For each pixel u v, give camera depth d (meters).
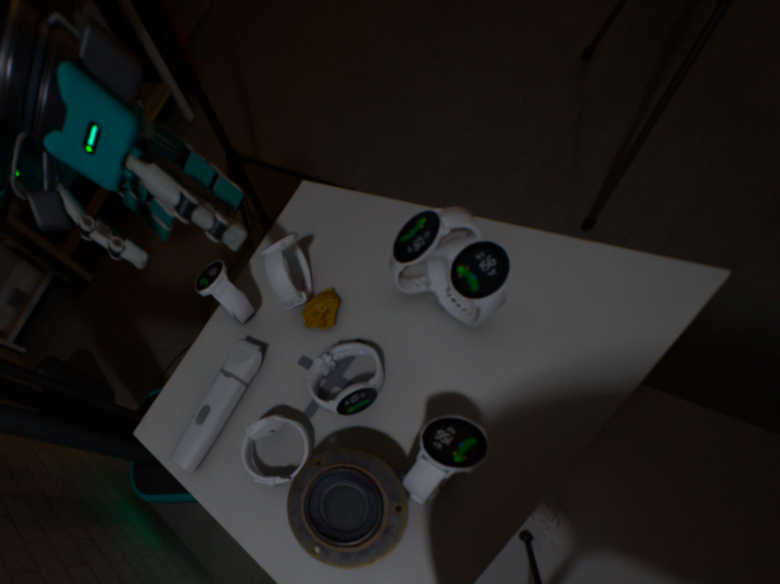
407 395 0.319
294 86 1.682
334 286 0.380
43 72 0.197
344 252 0.384
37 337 2.253
